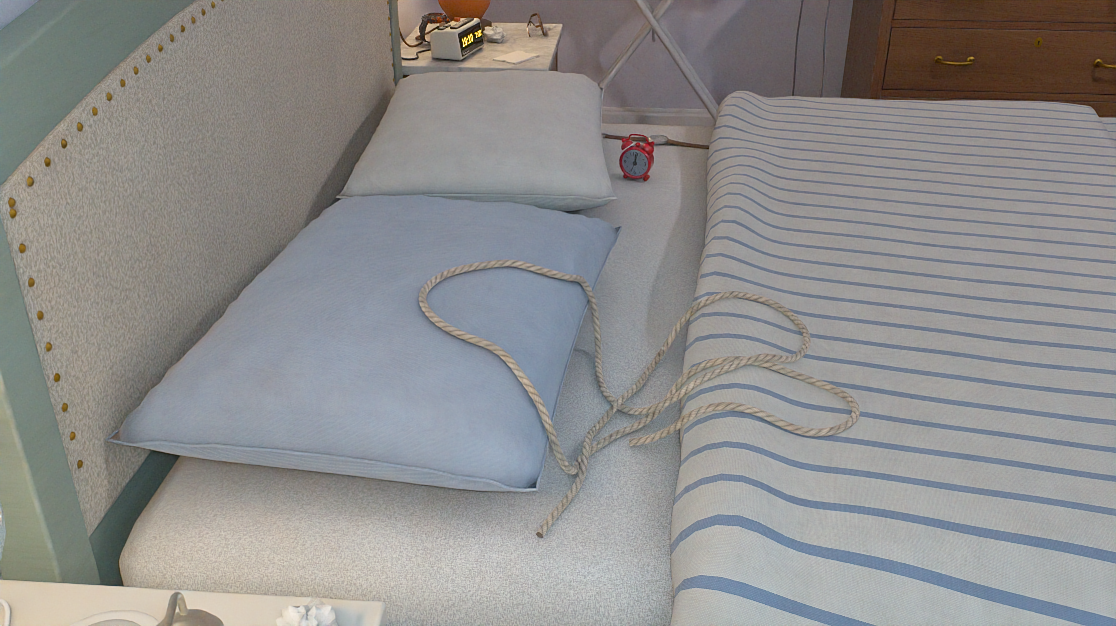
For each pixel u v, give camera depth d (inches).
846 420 40.40
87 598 32.43
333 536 38.05
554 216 52.00
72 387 36.07
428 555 37.30
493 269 44.99
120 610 31.45
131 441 38.45
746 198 58.89
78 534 36.55
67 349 35.66
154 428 38.43
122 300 39.42
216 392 38.68
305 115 60.59
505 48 91.64
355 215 50.15
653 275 56.85
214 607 32.10
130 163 39.64
